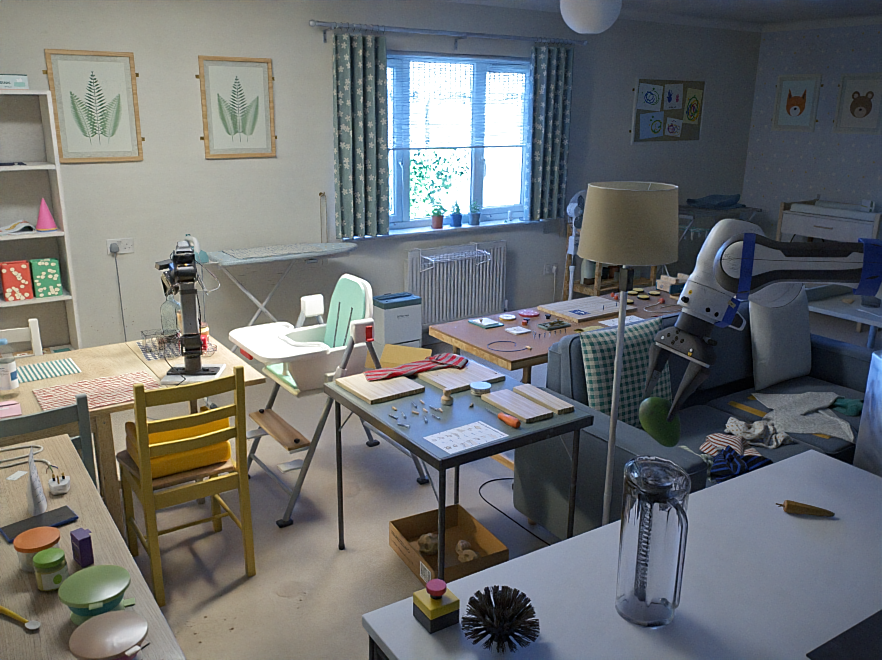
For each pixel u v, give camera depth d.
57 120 4.111
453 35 5.256
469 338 3.516
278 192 4.927
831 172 6.882
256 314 4.808
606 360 3.117
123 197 4.410
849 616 1.562
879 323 3.871
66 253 4.048
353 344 3.321
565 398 3.147
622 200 2.188
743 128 7.419
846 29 6.592
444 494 2.449
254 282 4.980
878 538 1.846
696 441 3.170
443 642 1.472
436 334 3.663
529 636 1.445
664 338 1.422
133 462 2.920
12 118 3.984
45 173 4.129
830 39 6.716
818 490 2.074
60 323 4.351
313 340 3.694
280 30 4.687
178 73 4.417
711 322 1.370
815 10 6.112
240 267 4.902
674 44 6.620
